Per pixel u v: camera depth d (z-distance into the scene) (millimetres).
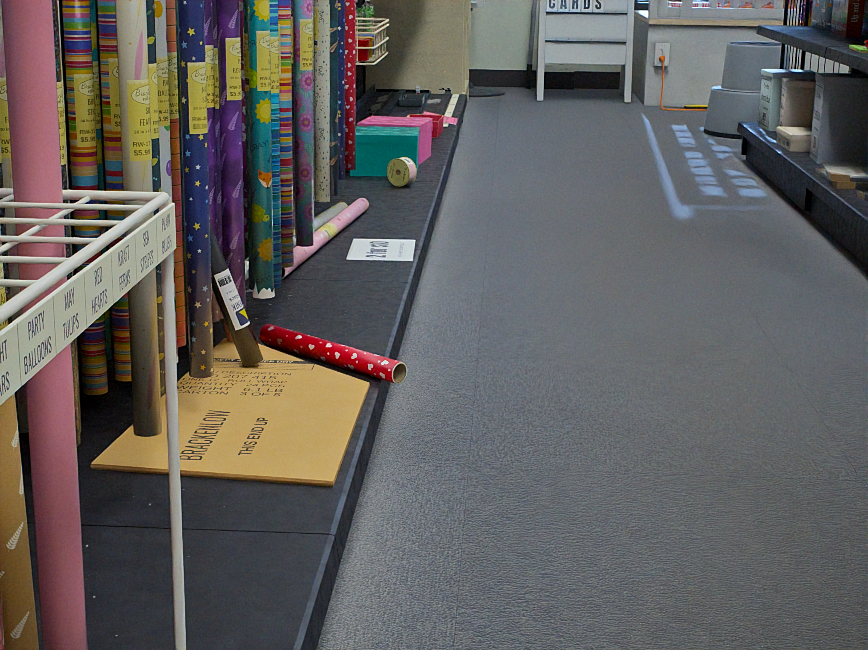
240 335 2126
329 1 3077
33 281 742
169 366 1043
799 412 2471
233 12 2056
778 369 2723
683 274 3510
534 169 5139
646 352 2824
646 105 7283
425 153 4310
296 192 2647
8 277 1606
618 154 5549
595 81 8128
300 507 1636
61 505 1036
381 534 1931
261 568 1474
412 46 6287
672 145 5829
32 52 948
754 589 1782
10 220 907
